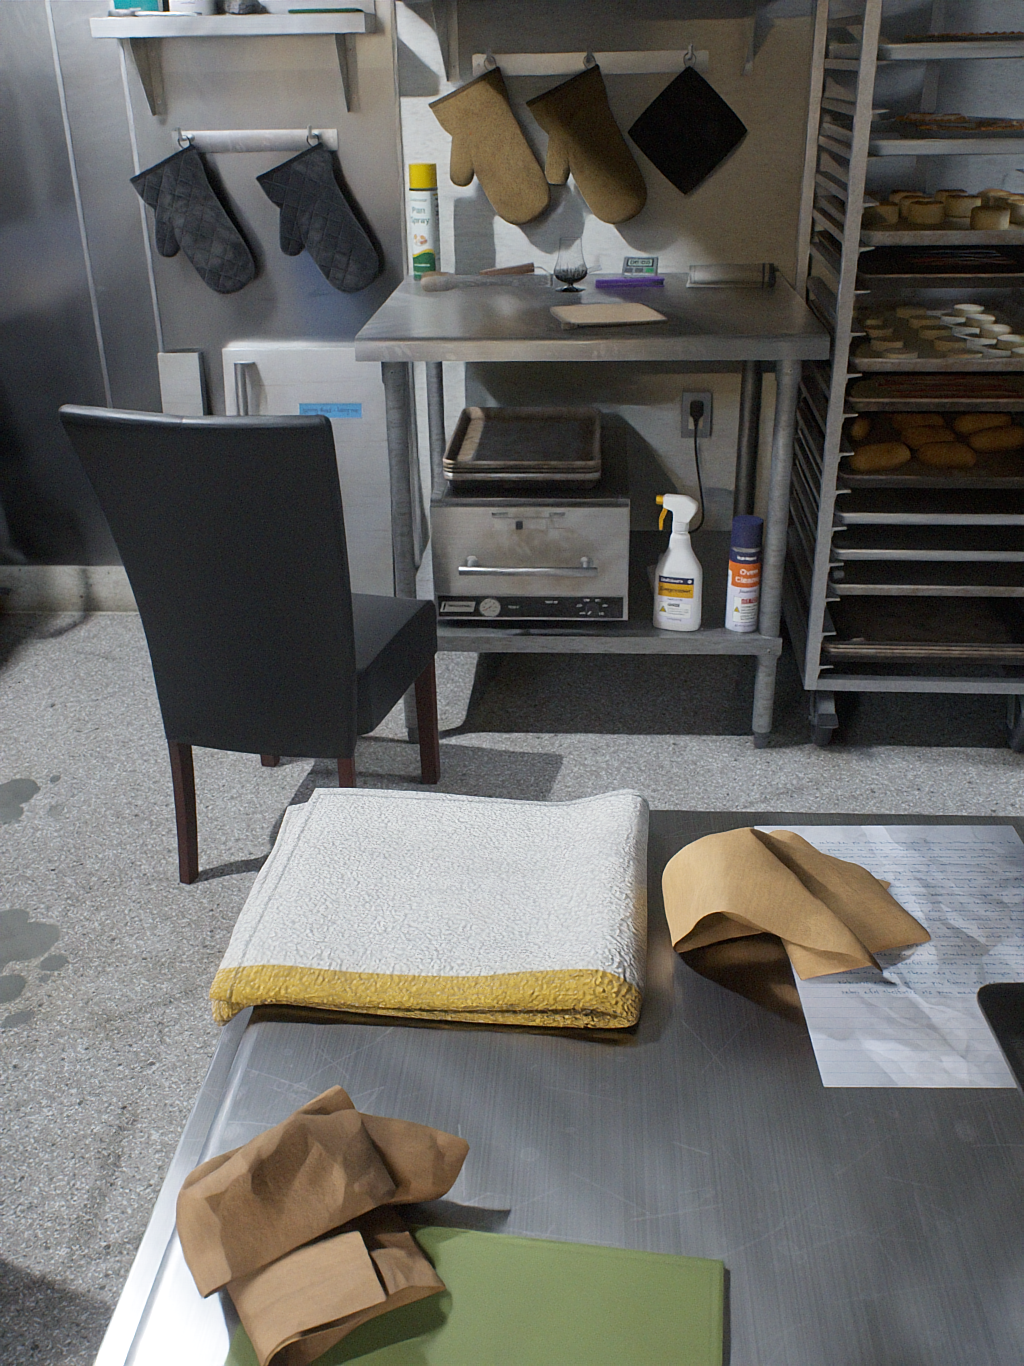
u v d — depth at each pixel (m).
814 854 0.761
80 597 3.550
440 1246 0.550
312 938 0.721
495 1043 0.667
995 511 2.584
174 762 2.309
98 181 3.081
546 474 2.666
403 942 0.719
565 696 3.056
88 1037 2.018
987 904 0.766
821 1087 0.635
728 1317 0.520
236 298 3.180
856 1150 0.598
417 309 2.675
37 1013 2.071
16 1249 1.660
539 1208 0.571
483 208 3.054
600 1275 0.536
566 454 2.783
